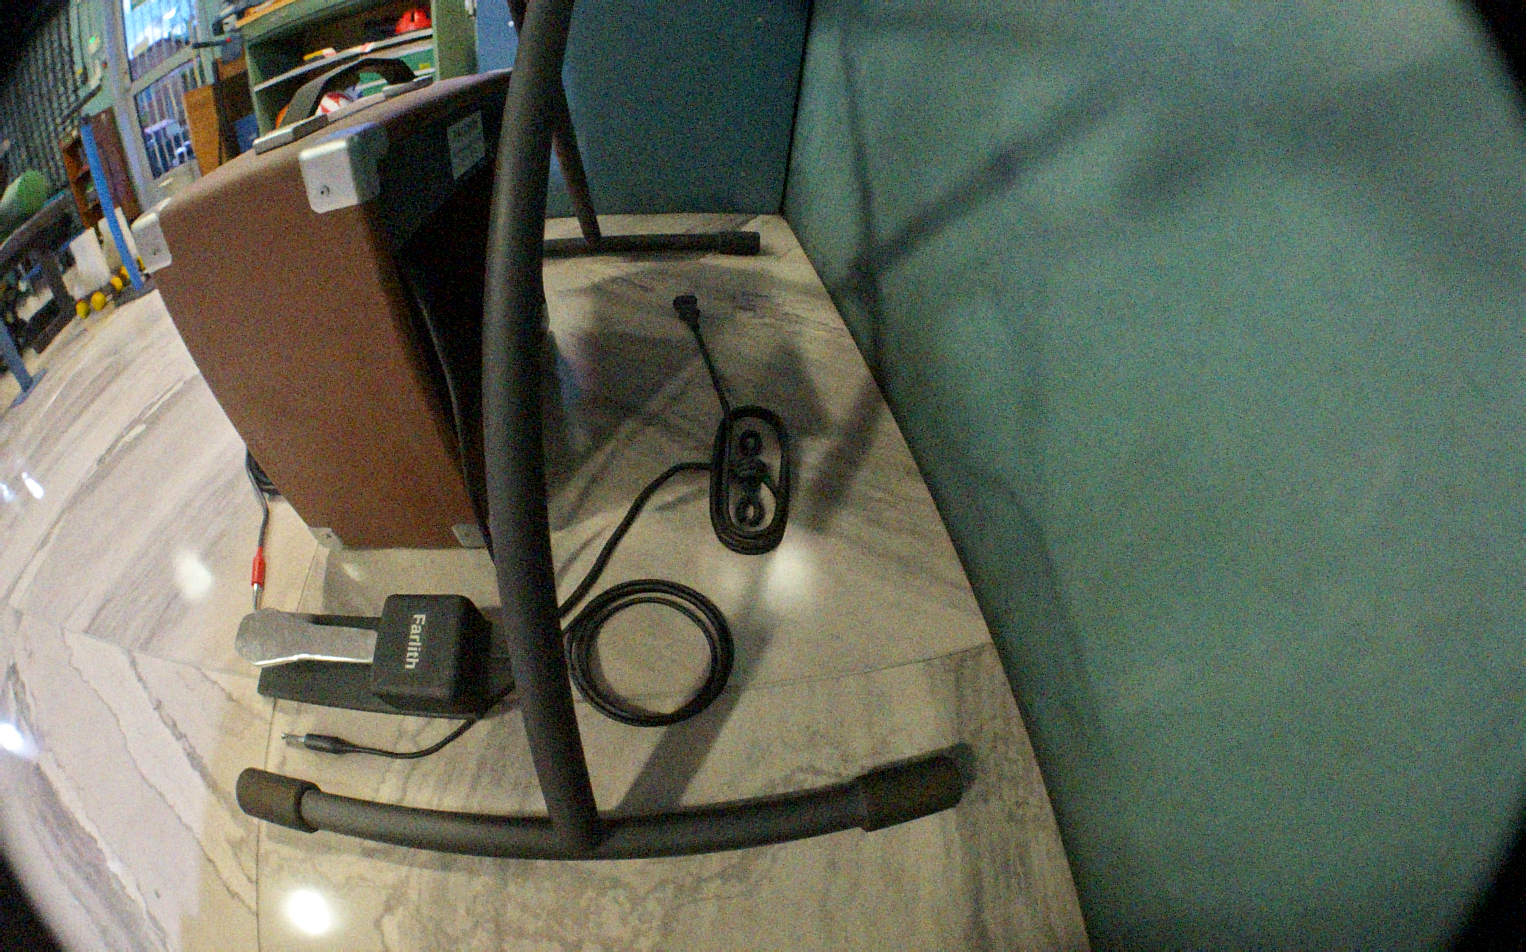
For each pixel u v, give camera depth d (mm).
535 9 169
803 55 662
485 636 293
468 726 257
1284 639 123
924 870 228
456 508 303
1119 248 207
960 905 210
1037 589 295
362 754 227
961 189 341
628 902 204
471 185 393
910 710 302
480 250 446
